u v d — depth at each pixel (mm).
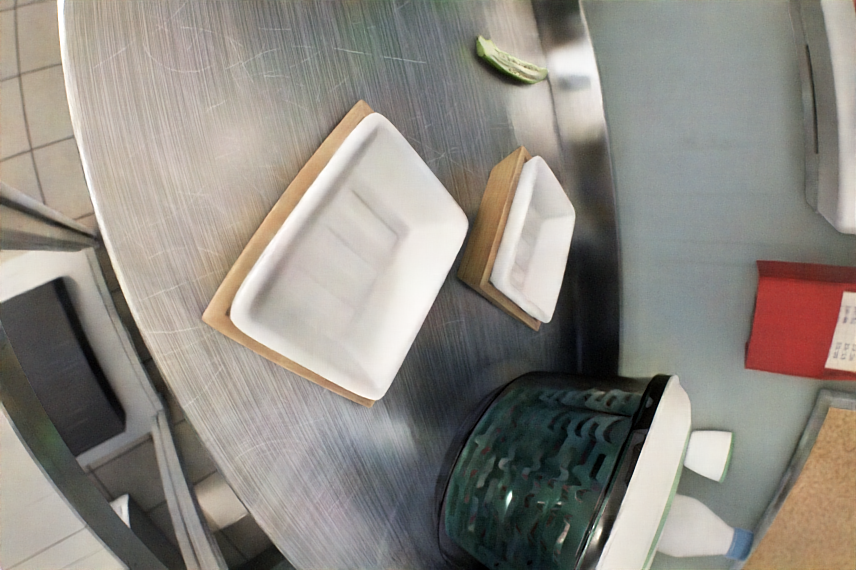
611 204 376
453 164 260
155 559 167
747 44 227
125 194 118
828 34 116
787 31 193
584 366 486
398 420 242
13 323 385
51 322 439
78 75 94
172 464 490
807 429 284
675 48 280
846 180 143
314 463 196
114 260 118
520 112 323
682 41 271
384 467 236
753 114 253
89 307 554
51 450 118
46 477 99
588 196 392
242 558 937
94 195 109
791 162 243
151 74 116
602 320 440
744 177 284
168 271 135
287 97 165
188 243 141
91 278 554
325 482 202
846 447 243
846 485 244
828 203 172
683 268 370
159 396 742
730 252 323
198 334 147
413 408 252
